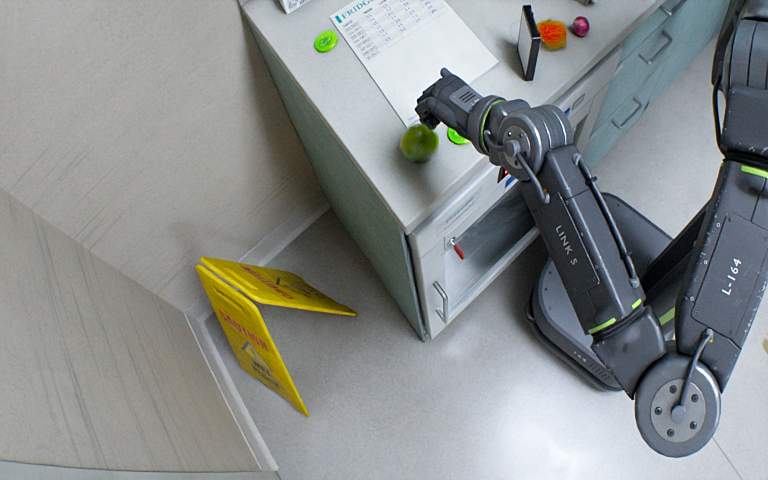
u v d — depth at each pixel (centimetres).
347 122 83.9
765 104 35.7
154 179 114.8
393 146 81.1
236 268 122.7
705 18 140.7
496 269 148.6
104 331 98.3
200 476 99.9
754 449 132.2
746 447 133.0
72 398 72.5
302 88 88.0
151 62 92.8
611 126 141.6
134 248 124.9
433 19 89.3
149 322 127.3
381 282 168.6
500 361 154.9
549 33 82.2
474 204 90.0
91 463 67.4
